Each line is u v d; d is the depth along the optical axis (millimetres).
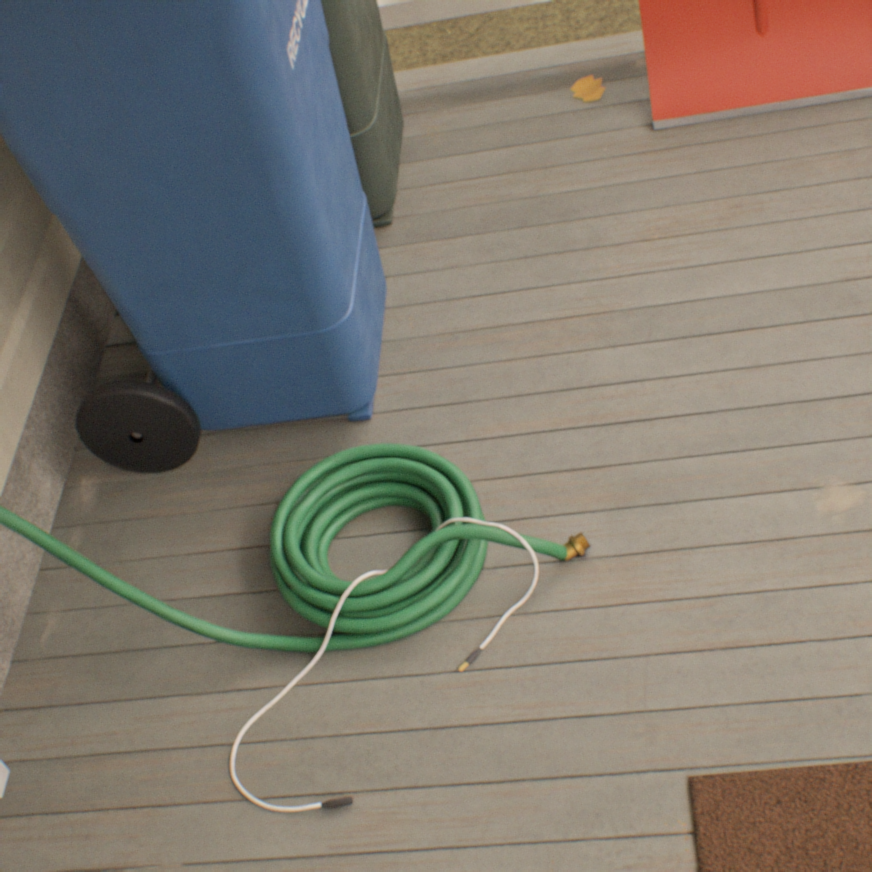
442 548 1938
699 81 2592
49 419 2270
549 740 1771
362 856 1716
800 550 1888
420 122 2804
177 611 1913
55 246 2358
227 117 1771
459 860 1685
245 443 2270
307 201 1910
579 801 1704
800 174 2433
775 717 1724
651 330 2245
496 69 2878
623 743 1745
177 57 1702
